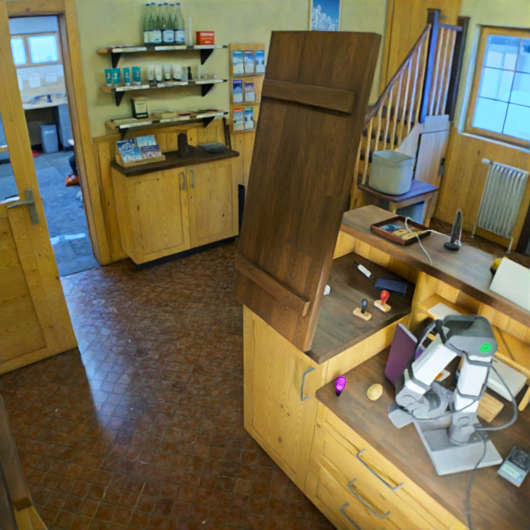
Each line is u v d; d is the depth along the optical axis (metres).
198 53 3.243
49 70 6.812
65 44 2.677
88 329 2.798
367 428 1.200
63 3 2.493
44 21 6.388
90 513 1.673
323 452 1.477
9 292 2.214
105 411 2.185
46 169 6.190
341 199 1.072
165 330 2.811
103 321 2.881
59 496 1.731
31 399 2.227
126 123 2.978
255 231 1.373
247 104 3.722
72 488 1.773
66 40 2.632
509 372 1.341
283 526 1.658
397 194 3.343
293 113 1.151
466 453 1.089
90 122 2.993
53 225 4.312
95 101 2.944
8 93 1.787
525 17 3.133
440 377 1.377
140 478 1.843
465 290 1.296
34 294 2.304
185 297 3.159
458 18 3.554
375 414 1.246
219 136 3.712
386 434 1.178
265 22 3.456
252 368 1.732
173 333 2.785
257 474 1.882
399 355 1.299
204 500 1.759
